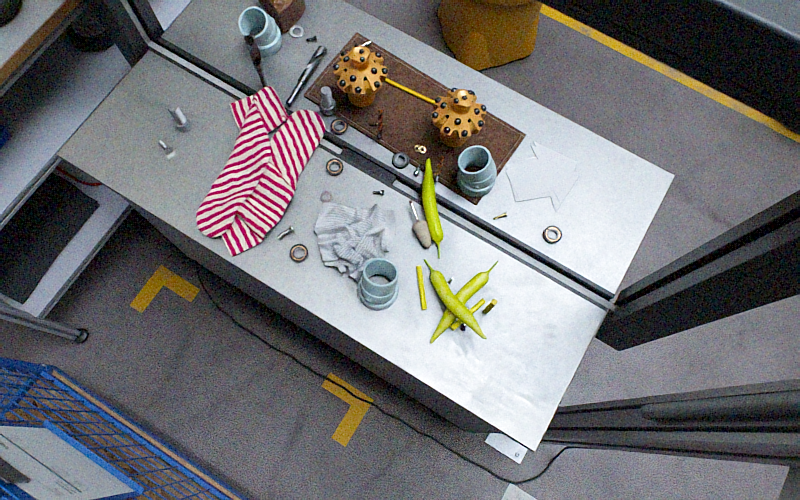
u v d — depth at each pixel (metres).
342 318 1.009
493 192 1.087
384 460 1.693
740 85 0.444
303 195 1.076
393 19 2.159
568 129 1.131
